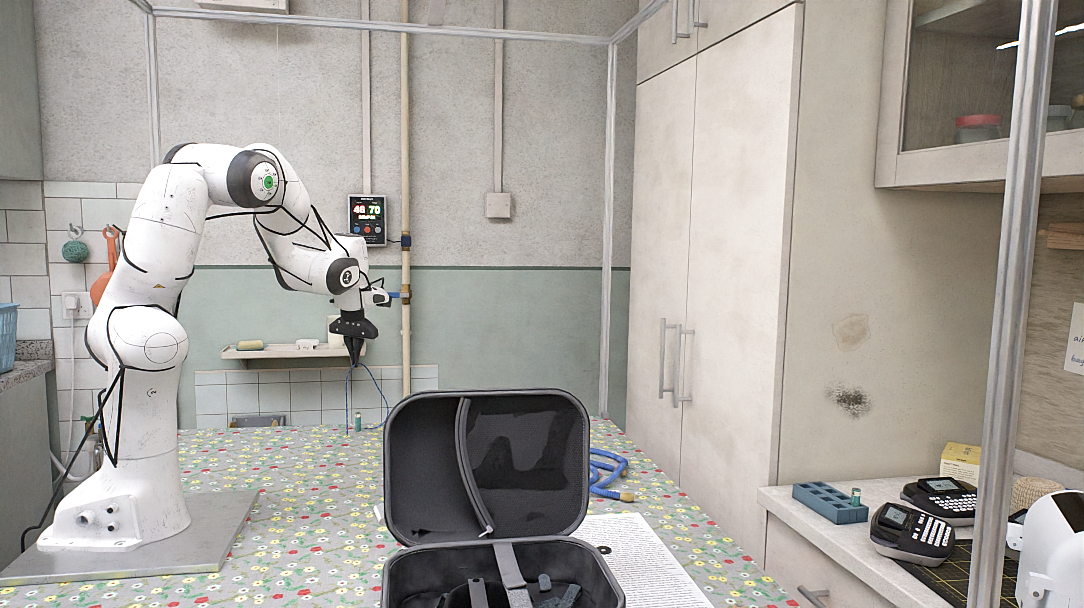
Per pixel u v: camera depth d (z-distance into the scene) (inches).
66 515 45.36
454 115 94.42
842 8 49.50
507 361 99.97
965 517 45.47
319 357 94.25
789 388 52.13
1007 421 26.27
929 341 54.32
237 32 87.53
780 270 50.92
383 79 91.92
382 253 94.47
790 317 51.45
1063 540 30.97
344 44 90.39
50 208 84.90
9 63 77.01
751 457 55.09
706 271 62.43
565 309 100.94
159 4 85.32
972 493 47.98
